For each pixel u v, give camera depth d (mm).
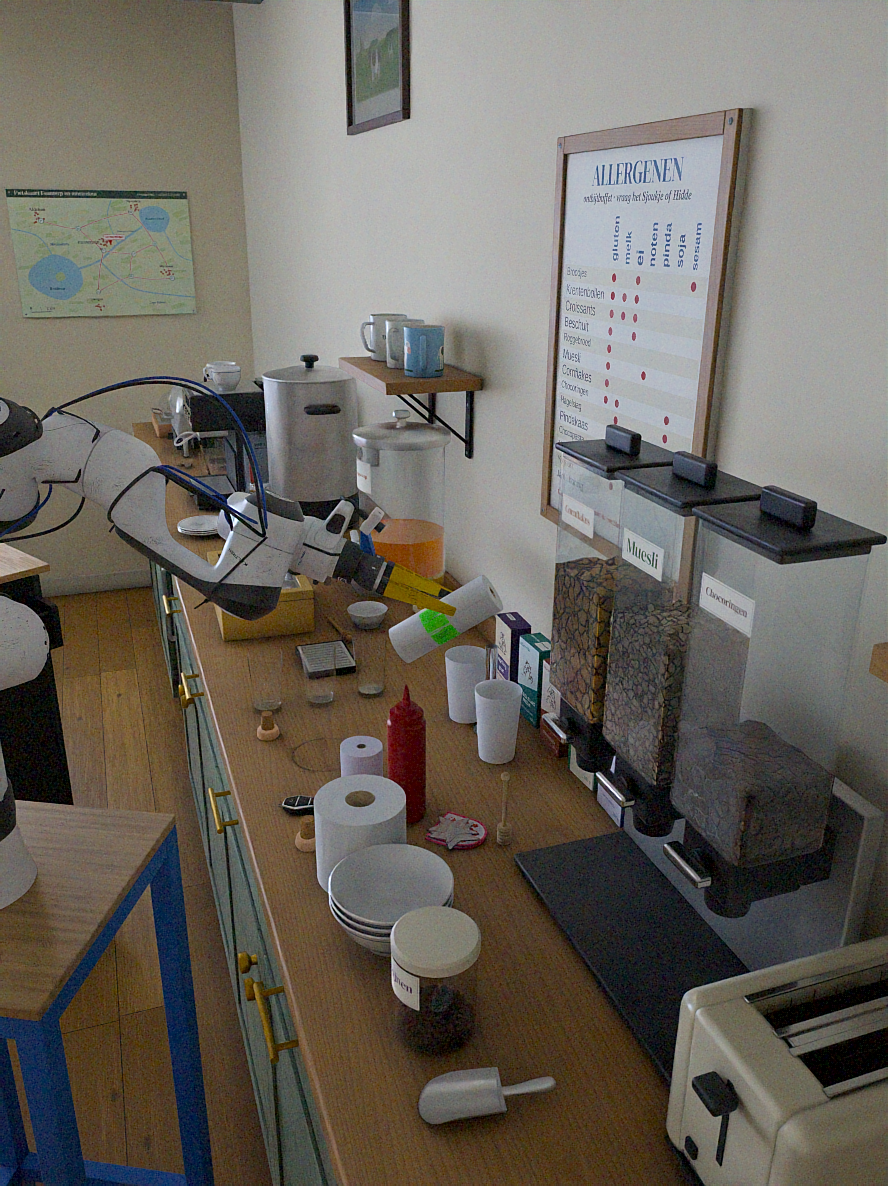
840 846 931
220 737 1625
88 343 4351
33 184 4072
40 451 1352
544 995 1088
